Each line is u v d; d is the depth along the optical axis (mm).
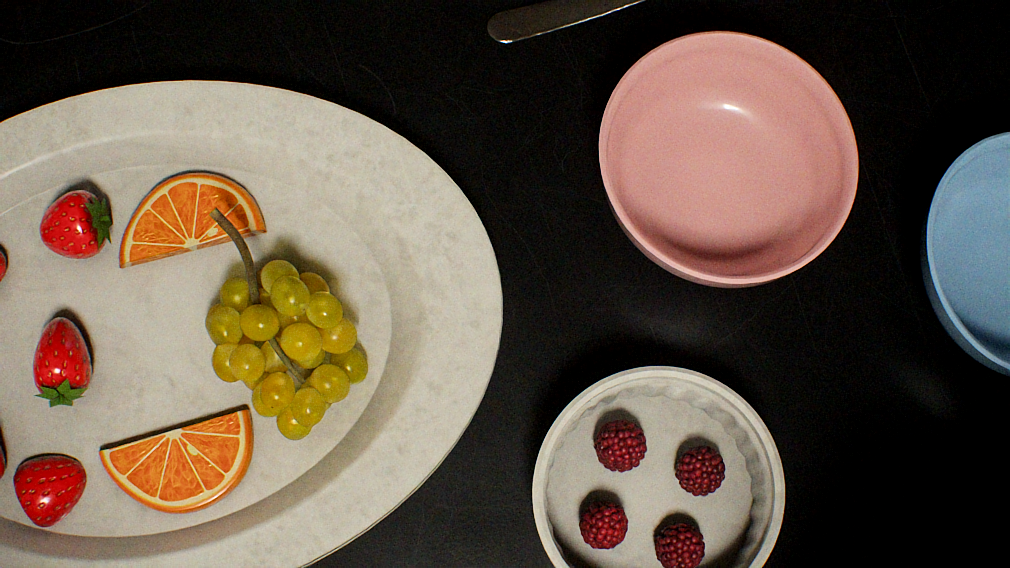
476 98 622
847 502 577
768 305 600
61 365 540
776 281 604
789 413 587
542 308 596
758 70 594
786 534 572
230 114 591
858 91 632
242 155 595
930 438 586
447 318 570
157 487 551
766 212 602
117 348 575
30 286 581
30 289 580
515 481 574
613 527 542
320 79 622
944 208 595
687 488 556
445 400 559
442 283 574
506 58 628
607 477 569
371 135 589
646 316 597
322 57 625
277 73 622
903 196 618
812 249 554
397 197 584
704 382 546
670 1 641
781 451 582
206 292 584
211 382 573
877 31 642
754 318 598
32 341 574
